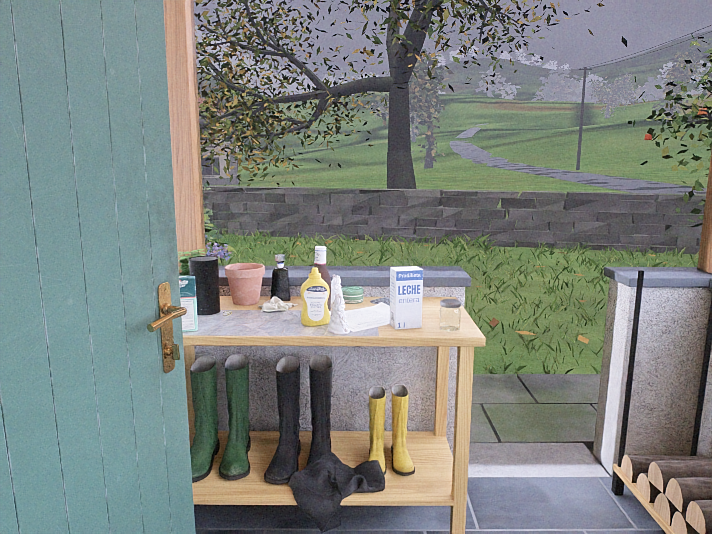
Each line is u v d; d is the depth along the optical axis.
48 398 0.923
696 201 8.216
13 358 0.852
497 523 2.070
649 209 8.437
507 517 2.105
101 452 1.056
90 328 1.009
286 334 1.714
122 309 1.091
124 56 1.054
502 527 2.047
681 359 2.271
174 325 1.266
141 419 1.167
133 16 1.071
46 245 0.902
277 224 10.121
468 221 9.217
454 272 2.280
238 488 1.885
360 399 2.307
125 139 1.071
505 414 2.976
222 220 10.538
